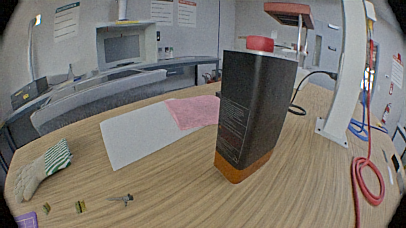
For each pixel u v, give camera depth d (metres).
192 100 0.482
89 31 1.285
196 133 0.322
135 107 0.441
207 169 0.227
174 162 0.238
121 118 0.364
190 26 2.467
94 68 1.601
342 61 0.216
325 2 1.261
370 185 0.097
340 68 0.230
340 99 0.252
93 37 1.380
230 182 0.199
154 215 0.144
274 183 0.191
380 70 0.762
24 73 0.579
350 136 0.281
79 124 0.323
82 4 0.954
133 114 0.389
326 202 0.129
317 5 1.457
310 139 0.292
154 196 0.172
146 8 1.736
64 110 0.427
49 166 0.133
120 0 1.187
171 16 2.106
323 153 0.238
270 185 0.189
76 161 0.196
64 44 1.058
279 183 0.190
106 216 0.122
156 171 0.216
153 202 0.162
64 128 0.292
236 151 0.171
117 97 0.690
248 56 0.120
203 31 2.733
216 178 0.209
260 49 0.119
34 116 0.272
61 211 0.088
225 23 3.044
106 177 0.185
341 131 0.264
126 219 0.128
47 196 0.092
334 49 1.575
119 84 0.650
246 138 0.152
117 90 0.652
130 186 0.180
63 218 0.080
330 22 1.427
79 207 0.113
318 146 0.263
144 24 1.383
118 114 0.393
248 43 0.126
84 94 0.503
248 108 0.138
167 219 0.141
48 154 0.158
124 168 0.211
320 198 0.141
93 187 0.159
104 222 0.112
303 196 0.156
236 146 0.169
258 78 0.119
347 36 0.170
